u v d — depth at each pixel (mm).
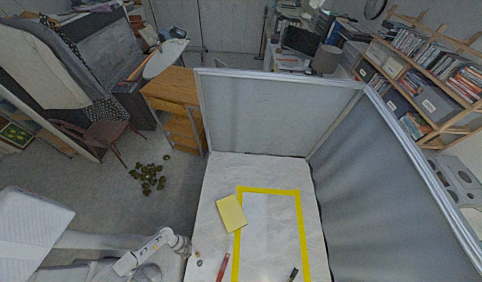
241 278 722
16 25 769
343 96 712
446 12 879
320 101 744
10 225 225
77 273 468
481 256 246
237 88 717
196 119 1793
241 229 864
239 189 1010
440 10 913
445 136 909
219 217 899
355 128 708
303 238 842
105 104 1463
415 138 871
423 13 1013
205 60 3673
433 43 821
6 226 221
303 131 938
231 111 851
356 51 1416
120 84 1715
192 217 1566
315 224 889
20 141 1895
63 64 931
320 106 771
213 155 1163
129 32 2136
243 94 740
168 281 660
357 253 597
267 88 707
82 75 1082
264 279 722
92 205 1570
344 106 755
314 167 1101
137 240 721
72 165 1844
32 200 253
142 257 459
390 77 1067
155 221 1521
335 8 2245
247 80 680
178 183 1785
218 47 3911
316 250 804
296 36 2176
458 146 833
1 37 719
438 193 331
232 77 678
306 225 885
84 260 534
